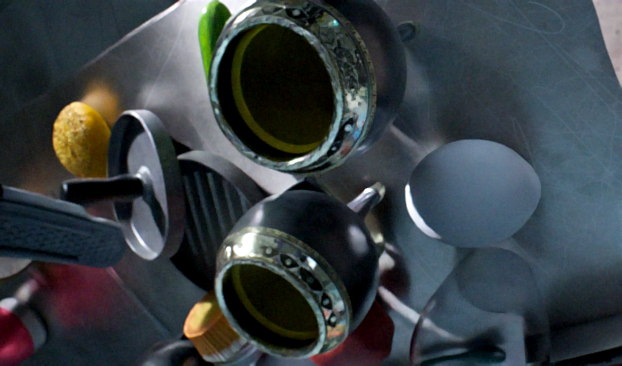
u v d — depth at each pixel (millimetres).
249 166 350
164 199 326
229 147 350
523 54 306
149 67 346
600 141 311
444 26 309
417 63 316
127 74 352
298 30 190
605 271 330
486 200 264
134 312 419
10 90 1450
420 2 308
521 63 308
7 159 405
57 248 186
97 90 361
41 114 381
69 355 465
